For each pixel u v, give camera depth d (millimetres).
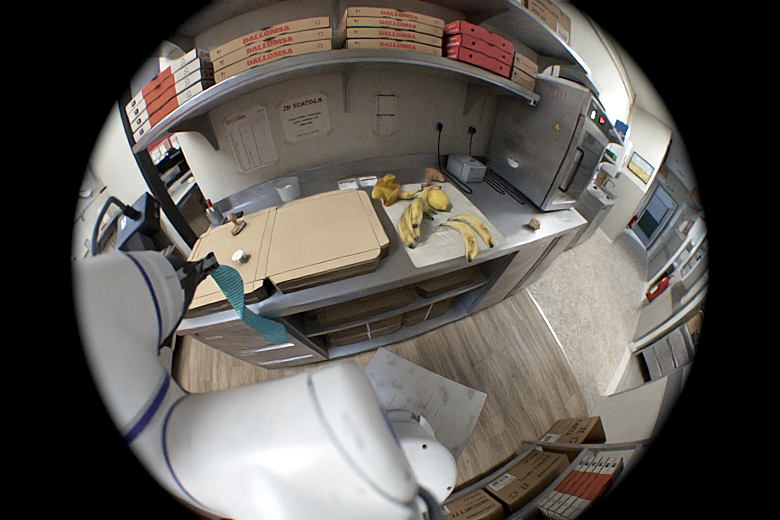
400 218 591
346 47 267
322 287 467
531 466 412
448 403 438
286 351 716
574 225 712
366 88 576
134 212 64
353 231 520
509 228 639
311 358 891
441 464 165
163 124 155
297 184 800
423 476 153
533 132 590
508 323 1295
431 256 537
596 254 1853
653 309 716
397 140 823
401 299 765
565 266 1680
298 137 656
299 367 1084
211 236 526
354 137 750
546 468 322
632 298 1278
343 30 235
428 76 575
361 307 739
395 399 451
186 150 415
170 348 789
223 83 197
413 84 601
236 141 535
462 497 428
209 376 894
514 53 282
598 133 363
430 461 170
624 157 929
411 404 441
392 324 1001
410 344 1225
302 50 228
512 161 794
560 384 902
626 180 1332
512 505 218
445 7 256
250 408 54
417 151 901
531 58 440
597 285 1484
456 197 754
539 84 404
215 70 152
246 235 519
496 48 264
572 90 283
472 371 1084
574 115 348
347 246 484
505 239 595
